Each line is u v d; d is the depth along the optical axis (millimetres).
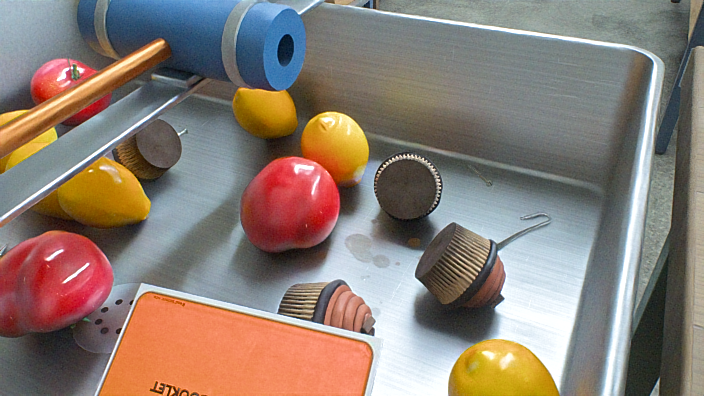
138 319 399
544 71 529
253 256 512
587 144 551
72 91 365
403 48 580
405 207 506
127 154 570
